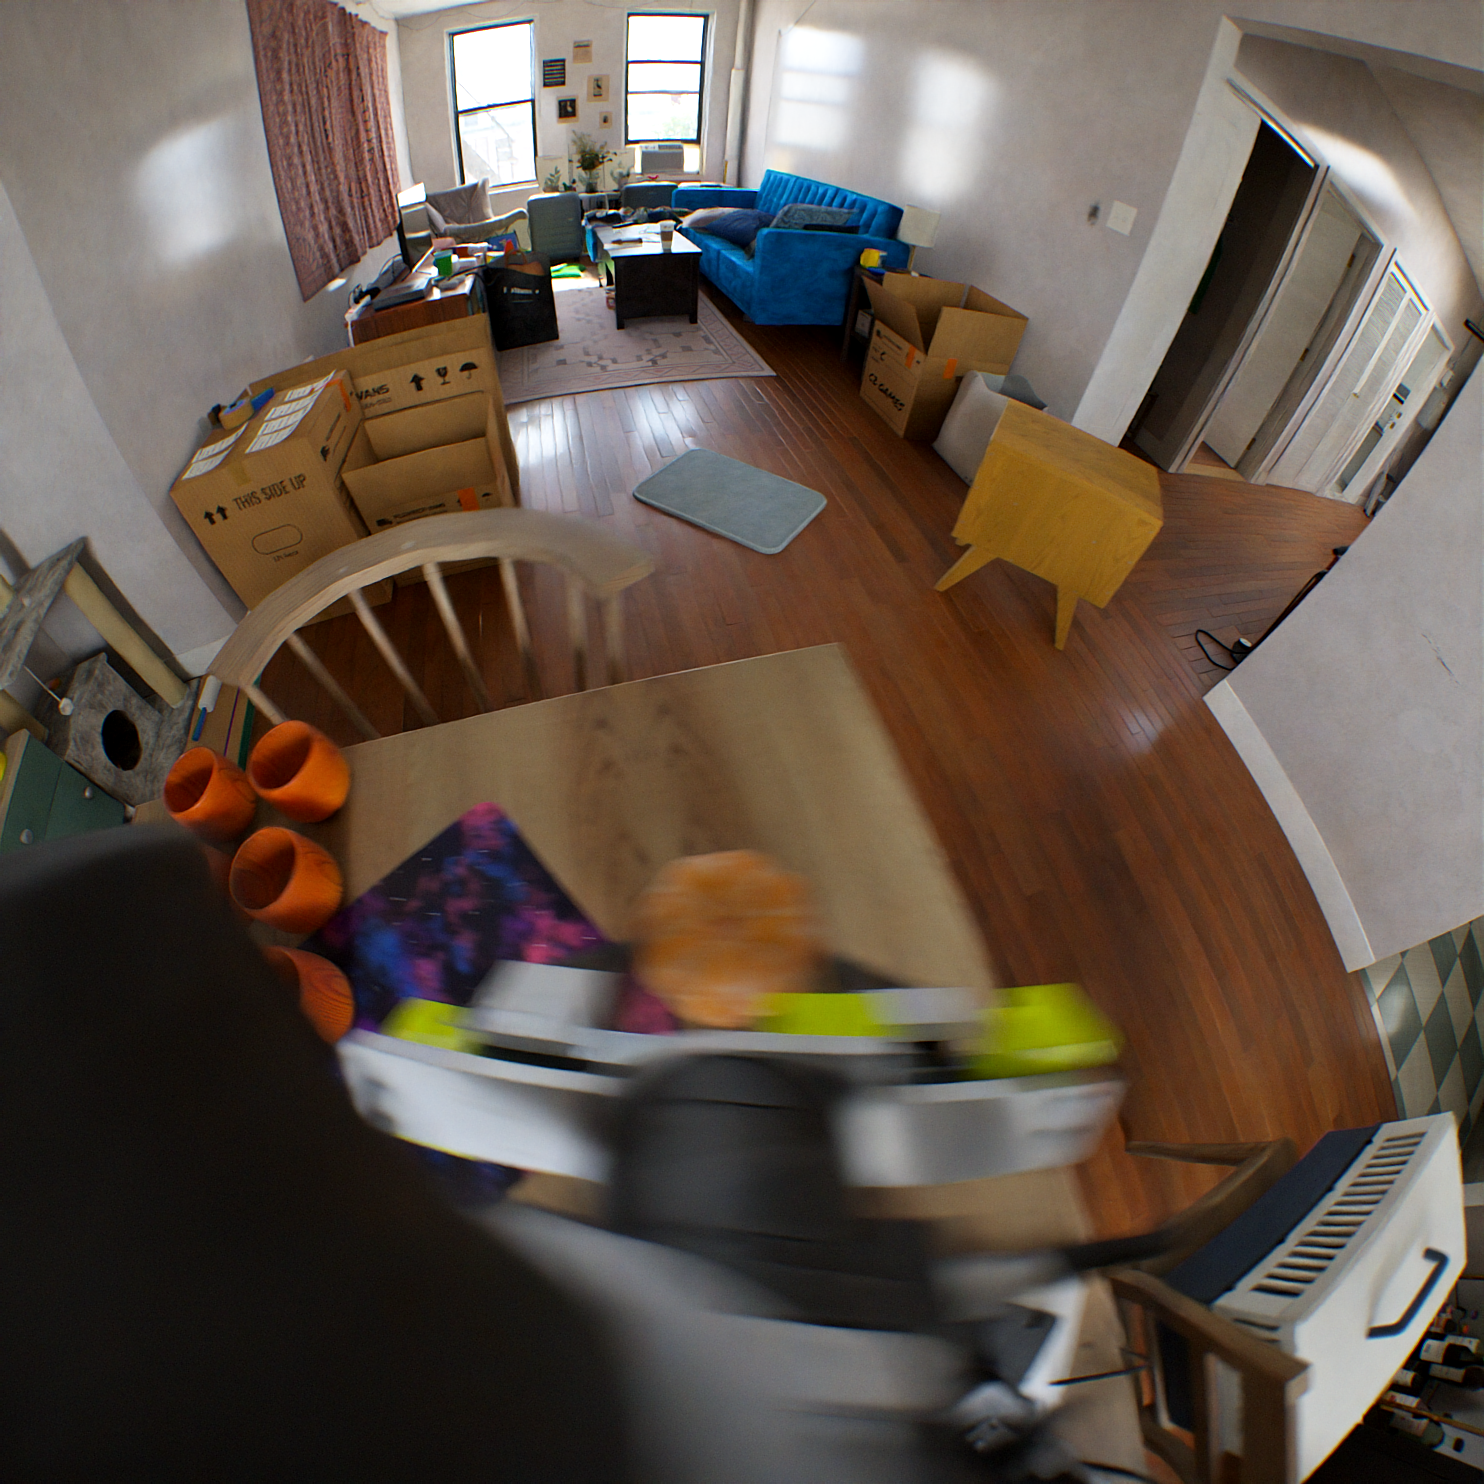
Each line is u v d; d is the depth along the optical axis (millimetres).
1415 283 1154
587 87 2706
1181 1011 1066
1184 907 1209
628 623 1541
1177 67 590
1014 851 1267
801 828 452
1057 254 1534
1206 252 1364
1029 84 1118
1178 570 1994
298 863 322
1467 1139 661
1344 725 1106
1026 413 1361
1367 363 1851
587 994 117
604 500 1839
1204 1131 906
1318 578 1338
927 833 457
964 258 1995
